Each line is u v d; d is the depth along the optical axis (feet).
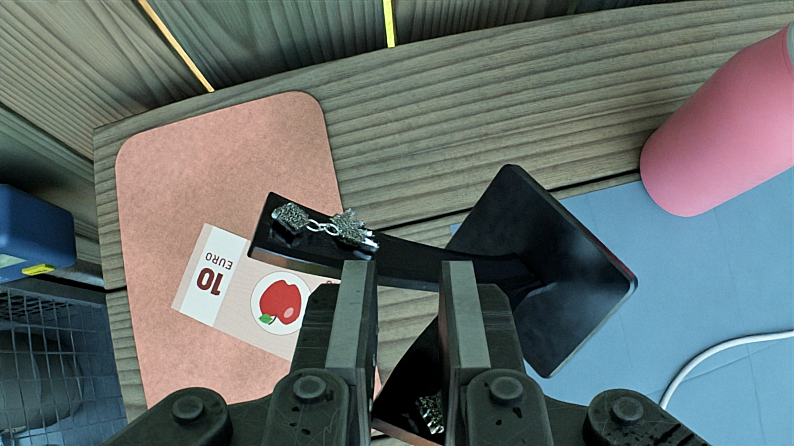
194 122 1.360
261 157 1.332
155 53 1.329
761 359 1.182
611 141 1.317
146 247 1.296
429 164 1.321
